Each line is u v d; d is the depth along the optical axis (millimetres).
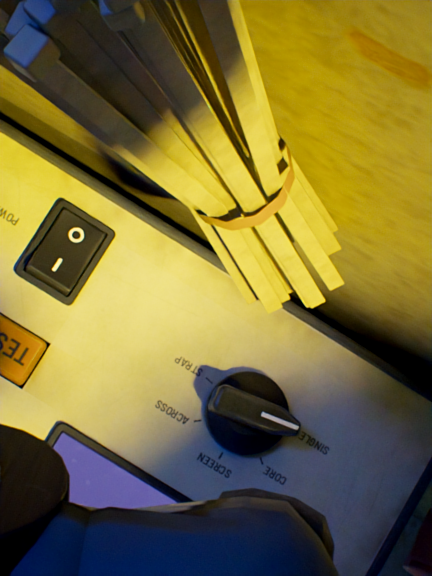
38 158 365
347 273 340
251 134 223
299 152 278
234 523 68
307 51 230
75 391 359
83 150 373
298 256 278
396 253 304
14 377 354
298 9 217
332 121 253
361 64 223
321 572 68
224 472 363
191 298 367
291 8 218
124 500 359
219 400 352
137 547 67
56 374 359
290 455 367
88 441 357
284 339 370
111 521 68
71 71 184
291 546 68
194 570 66
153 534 67
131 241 366
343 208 296
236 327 368
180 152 226
